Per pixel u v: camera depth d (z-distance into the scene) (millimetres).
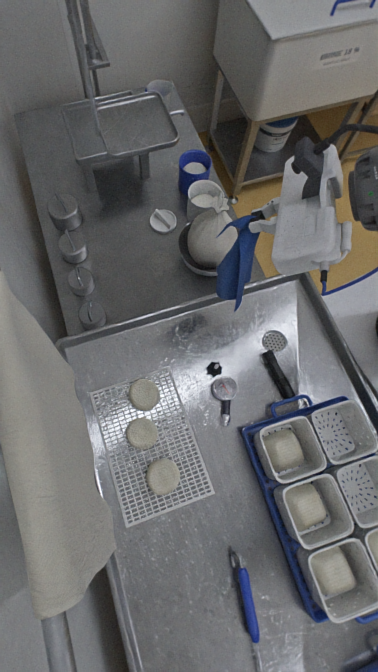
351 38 1378
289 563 741
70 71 1777
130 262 1224
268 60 1364
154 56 1839
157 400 832
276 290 972
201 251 1084
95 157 1172
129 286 1192
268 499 762
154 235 1264
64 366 602
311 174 435
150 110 769
